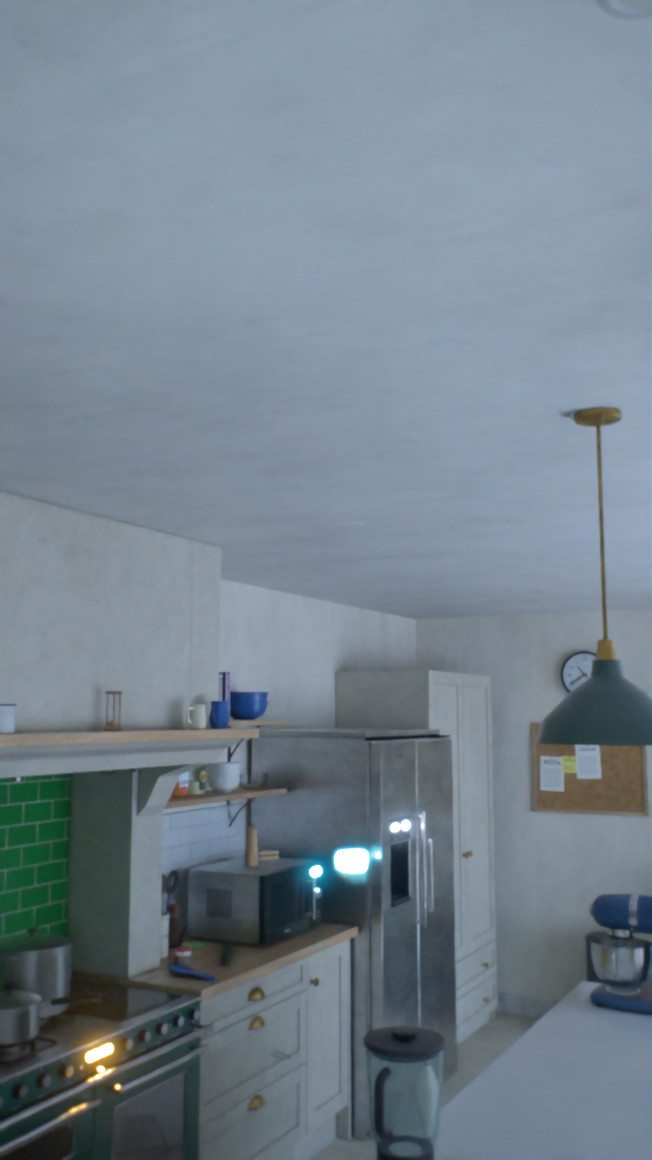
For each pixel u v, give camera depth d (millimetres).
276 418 2250
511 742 6614
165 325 1712
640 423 2289
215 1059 3689
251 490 2975
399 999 4720
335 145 1170
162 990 3636
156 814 3909
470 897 6032
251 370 1936
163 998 3513
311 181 1249
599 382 2006
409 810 4947
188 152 1185
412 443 2458
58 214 1332
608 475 2787
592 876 6282
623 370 1936
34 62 1022
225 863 4560
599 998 3363
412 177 1240
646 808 6156
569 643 6510
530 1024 6215
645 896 3416
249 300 1609
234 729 3696
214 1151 3651
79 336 1762
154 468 2709
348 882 4703
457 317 1677
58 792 3865
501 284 1549
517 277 1524
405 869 4916
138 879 3793
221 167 1218
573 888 6328
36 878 3739
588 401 2128
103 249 1432
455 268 1493
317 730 4937
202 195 1283
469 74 1041
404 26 968
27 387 2038
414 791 5013
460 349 1824
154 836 3891
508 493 3014
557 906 6361
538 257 1457
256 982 3942
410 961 4852
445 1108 2495
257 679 5178
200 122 1125
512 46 997
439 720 5770
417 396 2094
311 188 1266
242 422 2281
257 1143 3896
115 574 3393
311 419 2258
